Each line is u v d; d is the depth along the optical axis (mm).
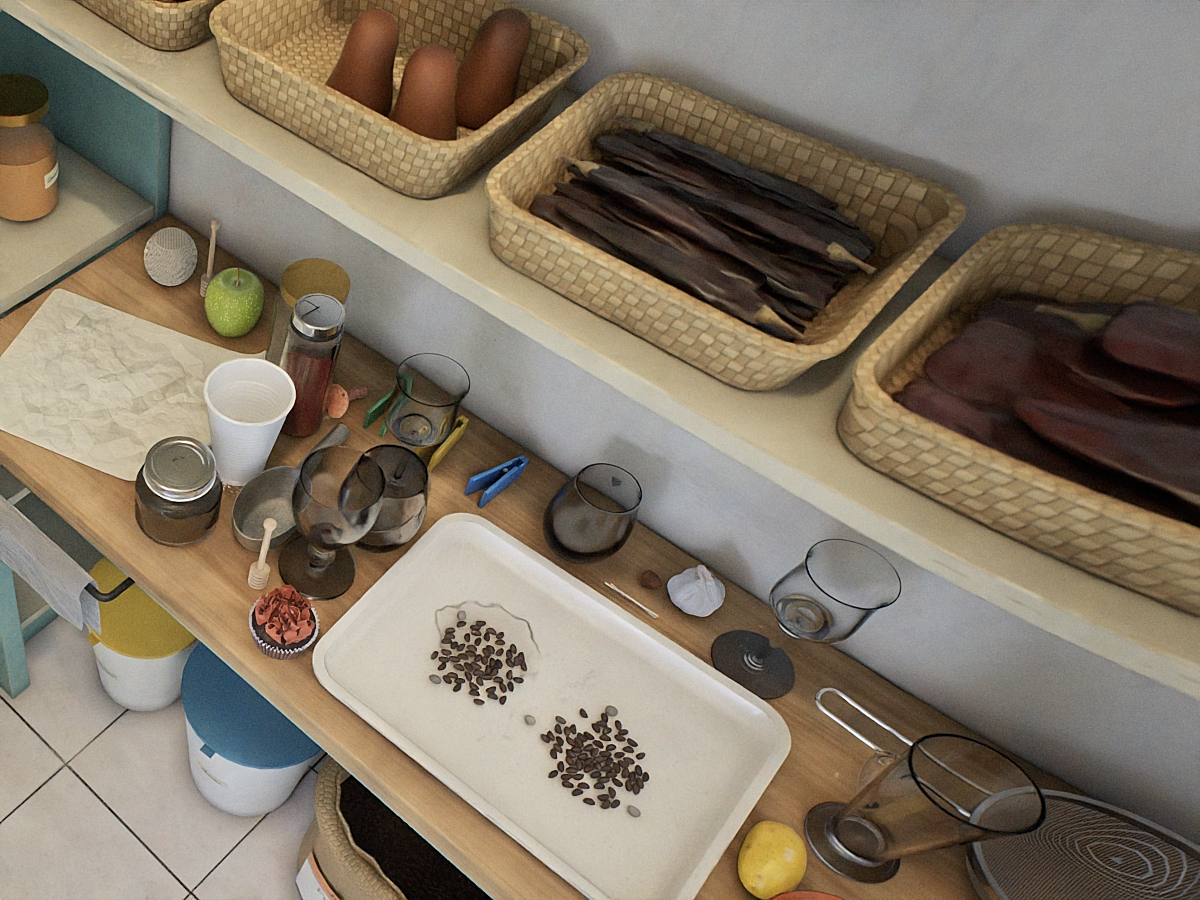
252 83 864
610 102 835
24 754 1882
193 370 1253
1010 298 730
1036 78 718
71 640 2017
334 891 1520
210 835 1804
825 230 756
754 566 1069
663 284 695
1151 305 685
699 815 948
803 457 684
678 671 1024
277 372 1089
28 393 1227
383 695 1009
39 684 1962
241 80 872
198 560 1098
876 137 782
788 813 955
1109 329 668
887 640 1012
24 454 1176
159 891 1749
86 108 1387
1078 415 646
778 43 790
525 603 1072
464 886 1502
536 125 885
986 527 654
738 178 778
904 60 749
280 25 926
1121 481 635
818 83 787
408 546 1113
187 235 1312
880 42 752
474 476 1133
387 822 1552
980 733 1007
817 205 765
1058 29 703
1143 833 961
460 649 1034
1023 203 753
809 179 790
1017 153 741
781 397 714
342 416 1217
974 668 971
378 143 806
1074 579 634
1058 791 919
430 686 1015
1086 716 937
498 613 1064
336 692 988
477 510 1142
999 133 740
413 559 1077
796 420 702
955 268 704
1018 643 932
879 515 659
